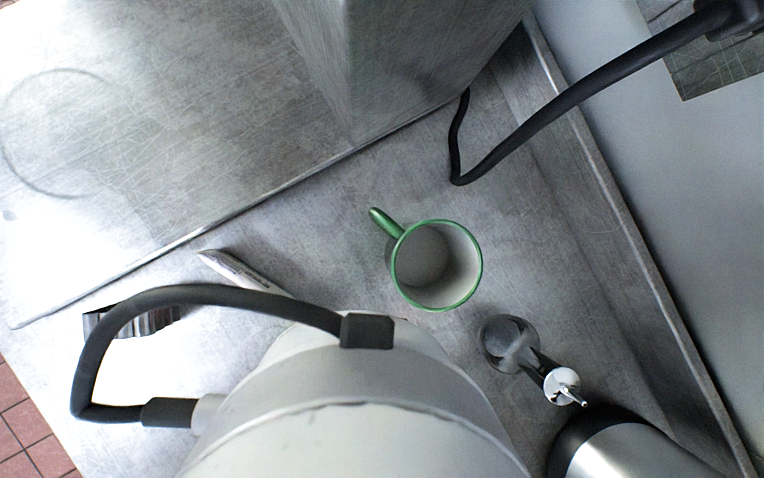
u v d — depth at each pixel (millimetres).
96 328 78
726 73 173
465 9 165
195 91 320
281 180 330
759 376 287
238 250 355
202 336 354
